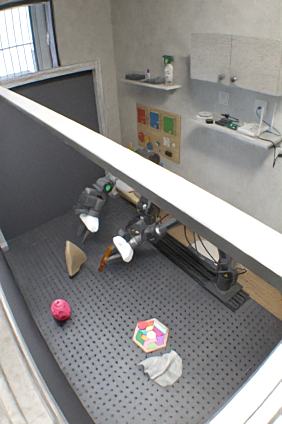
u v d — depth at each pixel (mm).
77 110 1396
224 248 197
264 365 131
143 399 818
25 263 1336
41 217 1559
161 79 2006
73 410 492
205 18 1543
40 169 1417
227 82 1410
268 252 177
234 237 191
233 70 1345
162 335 1005
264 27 1290
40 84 1199
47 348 880
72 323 1063
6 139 1217
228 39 1274
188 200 229
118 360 936
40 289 1203
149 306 1126
